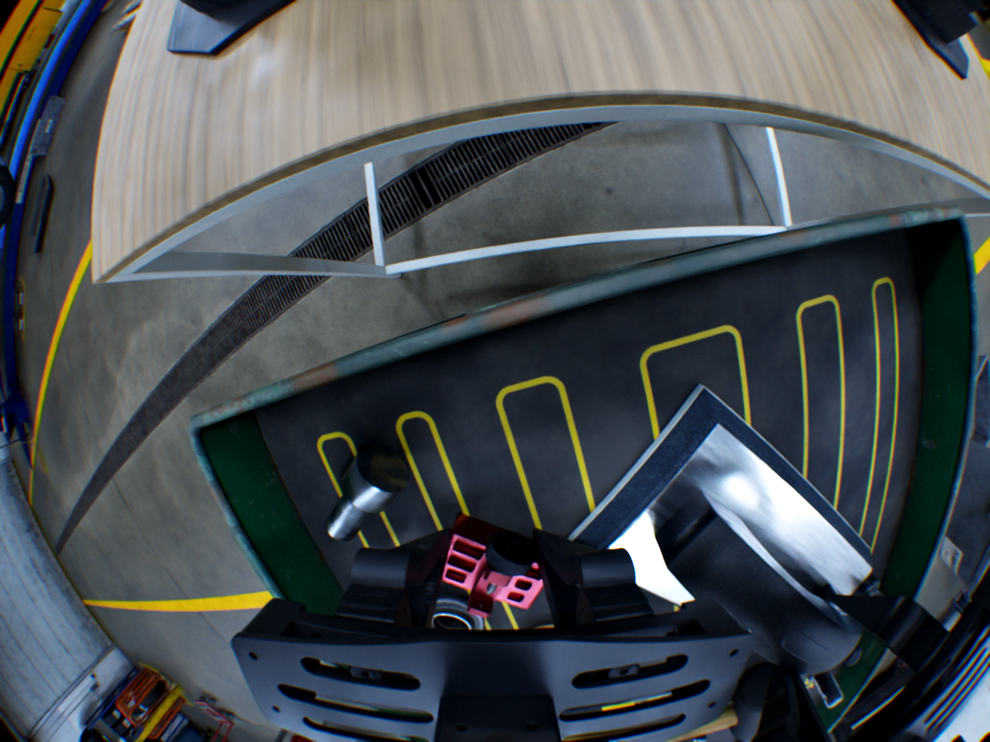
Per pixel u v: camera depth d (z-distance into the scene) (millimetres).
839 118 121
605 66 137
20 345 1567
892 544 176
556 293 119
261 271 446
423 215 973
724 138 821
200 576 1522
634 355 172
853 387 159
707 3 116
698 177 862
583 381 177
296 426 202
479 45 140
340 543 218
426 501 201
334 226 1019
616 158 881
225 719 2172
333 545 220
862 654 184
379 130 156
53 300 1298
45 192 1131
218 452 169
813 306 154
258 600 1462
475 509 199
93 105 948
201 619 1683
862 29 90
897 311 143
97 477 1557
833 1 89
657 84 136
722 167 844
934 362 134
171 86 154
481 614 172
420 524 206
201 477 1309
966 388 103
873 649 168
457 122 162
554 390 180
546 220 942
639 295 165
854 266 144
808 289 152
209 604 1590
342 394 193
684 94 136
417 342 126
